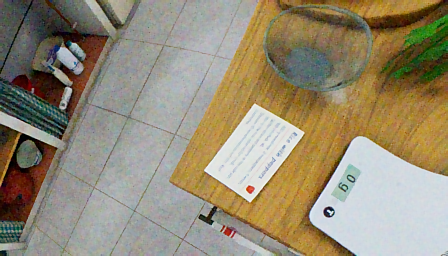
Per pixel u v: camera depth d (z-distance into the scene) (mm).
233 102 405
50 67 1378
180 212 1274
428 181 229
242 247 1107
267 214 379
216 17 1140
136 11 1405
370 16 254
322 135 327
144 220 1385
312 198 340
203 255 1207
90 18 1313
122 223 1461
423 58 227
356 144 285
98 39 1482
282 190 365
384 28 258
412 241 239
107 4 1258
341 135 310
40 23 1602
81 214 1625
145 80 1381
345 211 299
